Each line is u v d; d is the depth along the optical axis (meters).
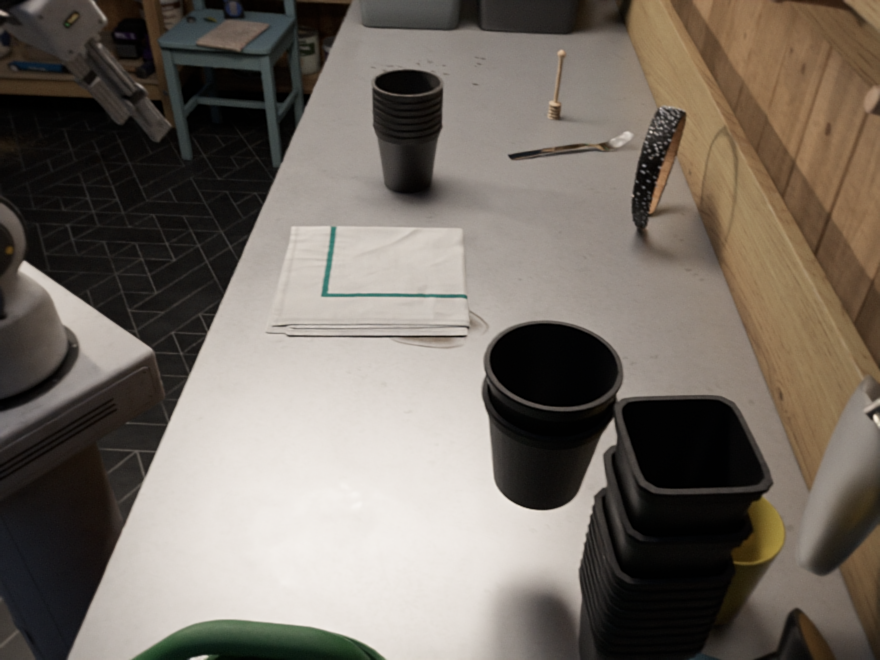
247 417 0.775
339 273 0.958
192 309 2.446
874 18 0.413
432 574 0.643
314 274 0.955
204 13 3.139
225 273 2.598
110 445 2.008
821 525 0.570
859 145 0.800
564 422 0.521
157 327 2.375
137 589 0.626
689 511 0.424
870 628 0.603
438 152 1.221
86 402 0.891
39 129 3.378
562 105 1.368
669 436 0.479
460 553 0.660
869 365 0.646
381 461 0.735
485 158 1.209
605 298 0.940
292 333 0.872
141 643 0.592
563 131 1.289
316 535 0.670
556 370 0.598
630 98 1.399
